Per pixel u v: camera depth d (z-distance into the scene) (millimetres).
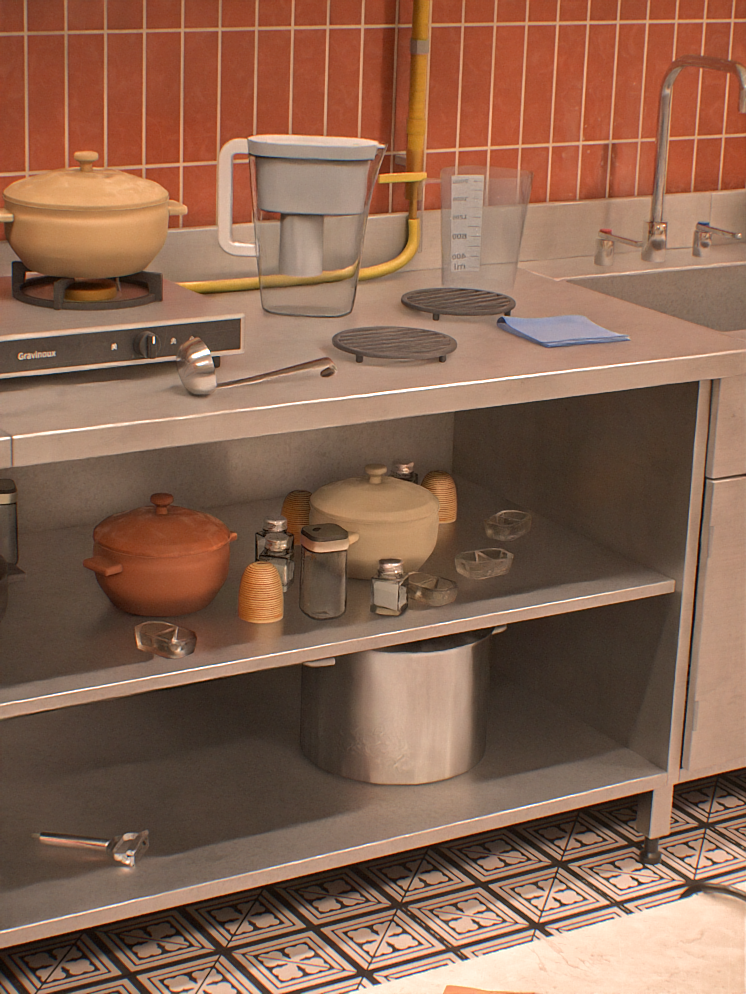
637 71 3826
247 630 3028
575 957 1434
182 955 3121
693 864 3453
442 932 3213
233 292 3435
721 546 3270
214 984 3045
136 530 3042
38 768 3307
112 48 3296
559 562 3356
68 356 2812
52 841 3050
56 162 3300
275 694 3622
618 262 3788
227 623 3052
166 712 3533
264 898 3296
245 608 3054
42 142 3280
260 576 3042
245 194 3486
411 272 3638
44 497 3406
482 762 3385
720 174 3990
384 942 3178
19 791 3226
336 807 3211
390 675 3235
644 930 1473
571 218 3789
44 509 3411
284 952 3140
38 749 3374
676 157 3925
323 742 3320
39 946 3131
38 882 2951
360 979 3073
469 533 3480
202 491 3554
